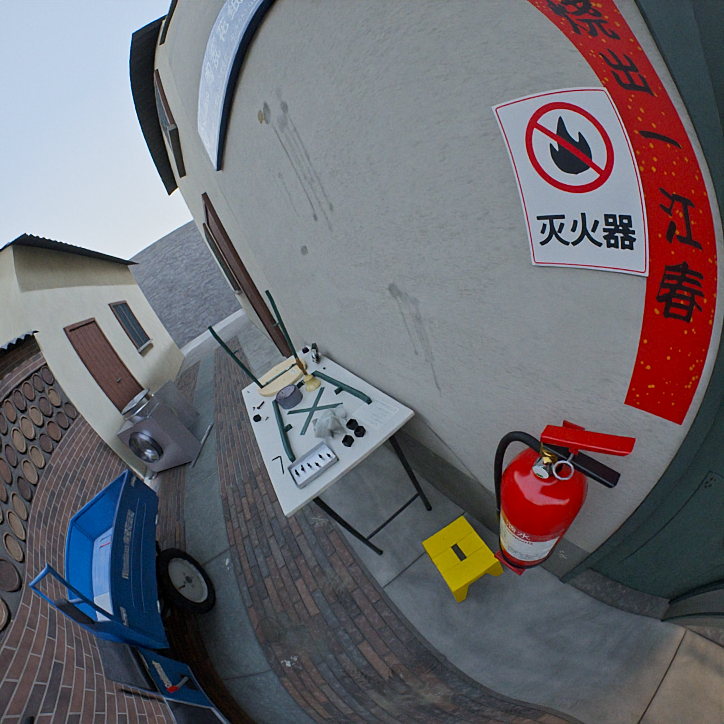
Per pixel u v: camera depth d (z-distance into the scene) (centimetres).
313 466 75.6
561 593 55.7
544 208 21.5
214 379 423.0
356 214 49.2
